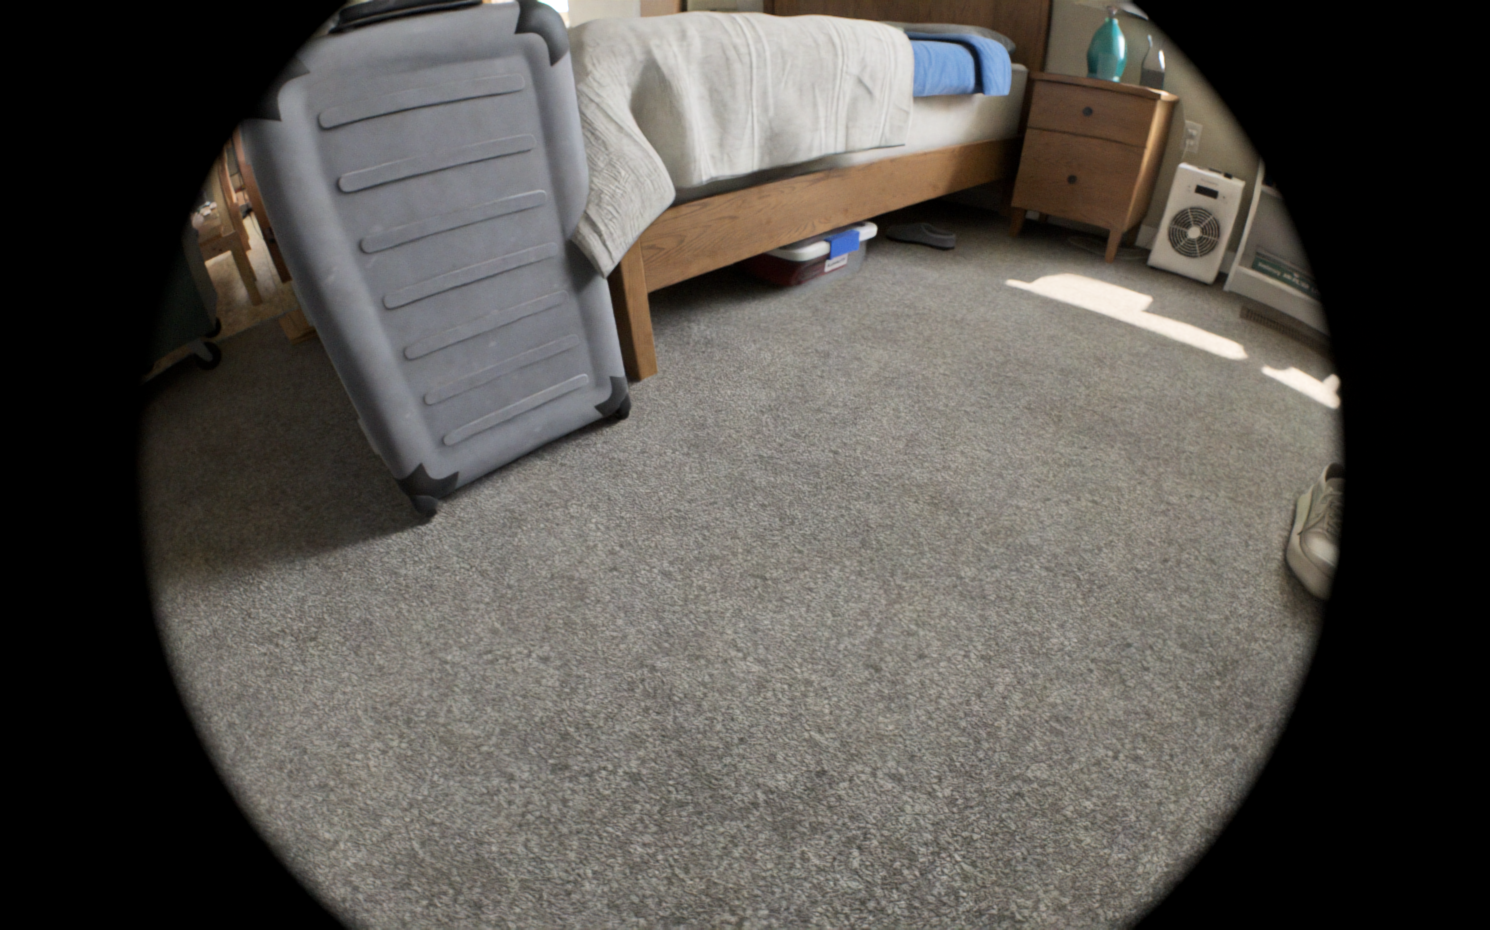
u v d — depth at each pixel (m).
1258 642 0.617
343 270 0.608
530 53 0.640
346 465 0.996
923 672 0.633
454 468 0.842
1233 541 0.760
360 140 0.557
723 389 1.162
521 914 0.444
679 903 0.455
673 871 0.477
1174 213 1.611
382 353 0.687
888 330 1.363
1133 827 0.472
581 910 0.449
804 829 0.504
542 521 0.859
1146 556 0.751
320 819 0.497
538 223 0.764
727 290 1.615
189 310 1.253
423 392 0.756
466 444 0.843
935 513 0.843
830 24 1.054
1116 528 0.799
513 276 0.775
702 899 0.457
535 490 0.920
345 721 0.592
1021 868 0.459
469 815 0.515
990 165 1.913
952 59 1.390
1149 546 0.766
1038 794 0.512
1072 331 1.344
